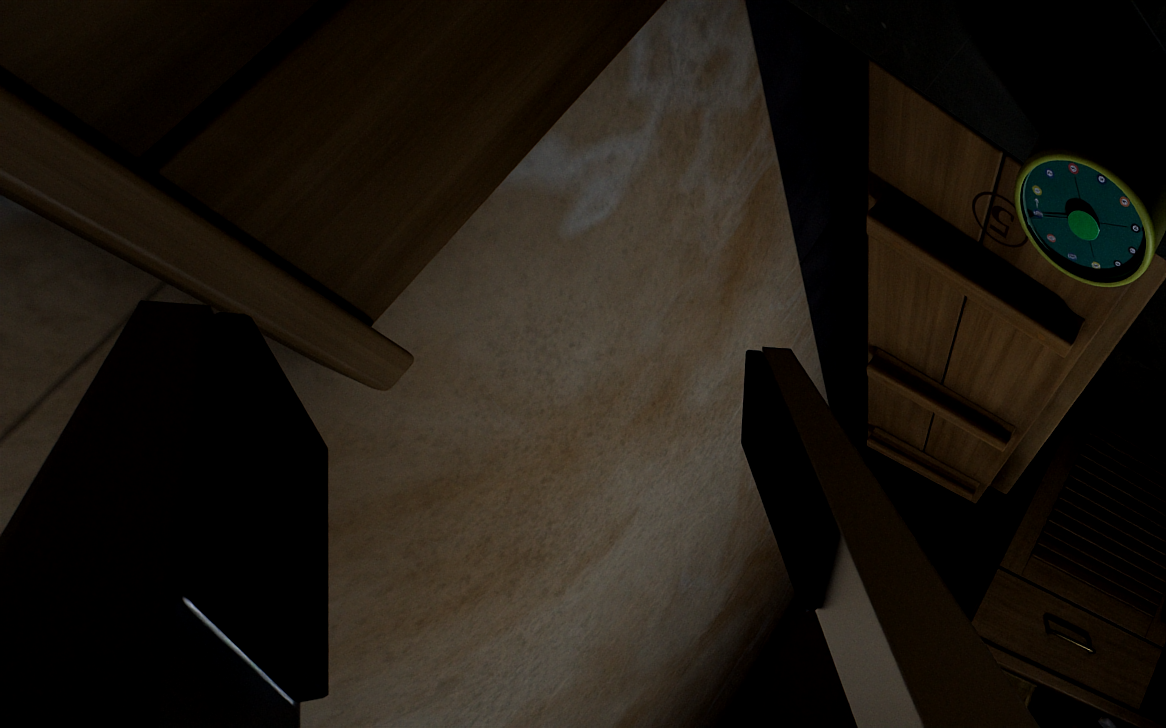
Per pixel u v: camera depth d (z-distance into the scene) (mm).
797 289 700
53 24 163
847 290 853
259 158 212
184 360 51
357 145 237
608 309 428
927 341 756
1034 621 1378
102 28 170
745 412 87
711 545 844
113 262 201
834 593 75
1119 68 332
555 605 551
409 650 410
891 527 73
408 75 241
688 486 686
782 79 485
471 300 328
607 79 339
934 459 1130
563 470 468
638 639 767
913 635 65
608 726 816
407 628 399
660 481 620
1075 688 1375
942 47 361
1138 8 302
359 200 246
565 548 522
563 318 394
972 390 826
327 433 292
